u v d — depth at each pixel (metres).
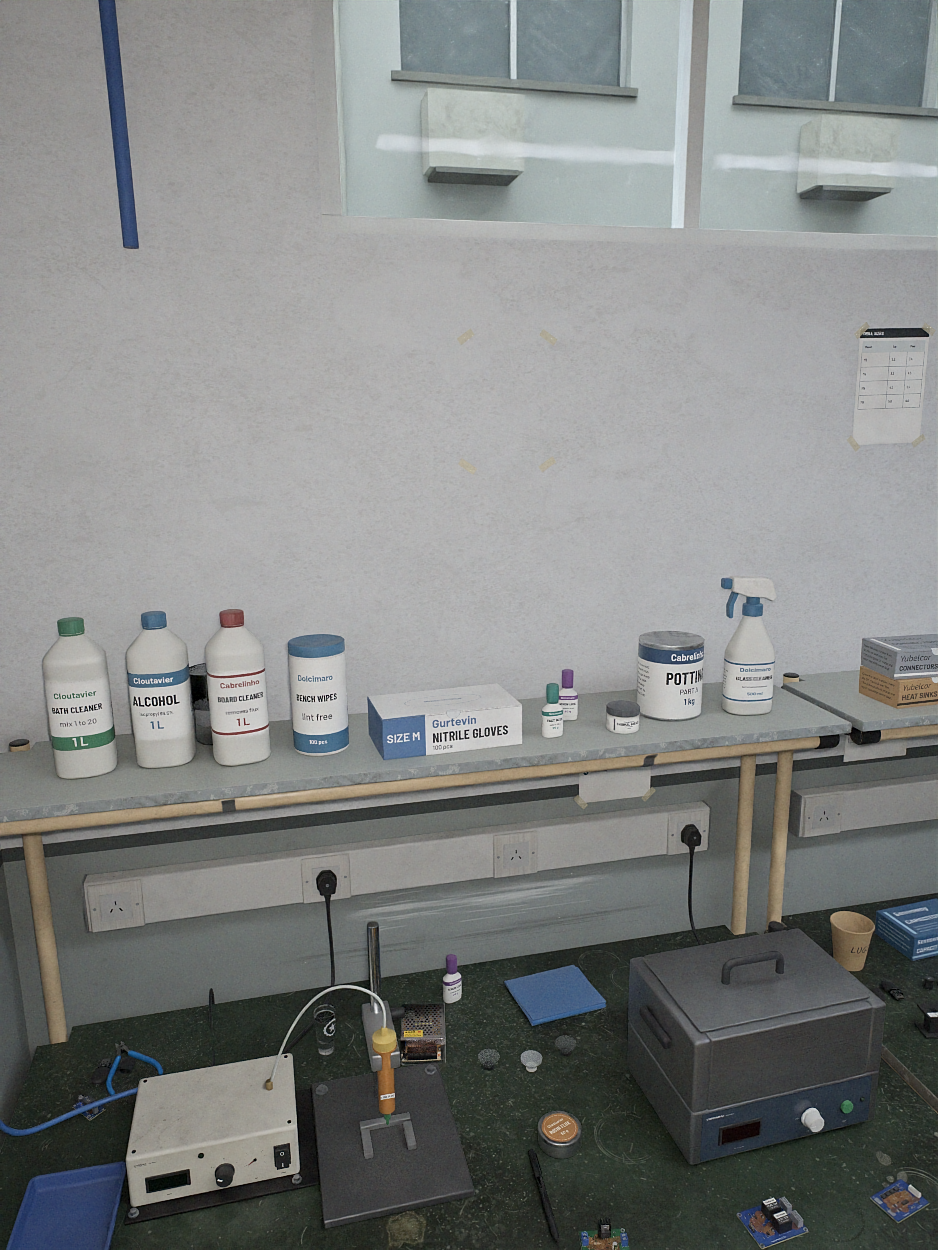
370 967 1.289
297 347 1.410
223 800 1.228
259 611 1.488
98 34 1.258
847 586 1.743
